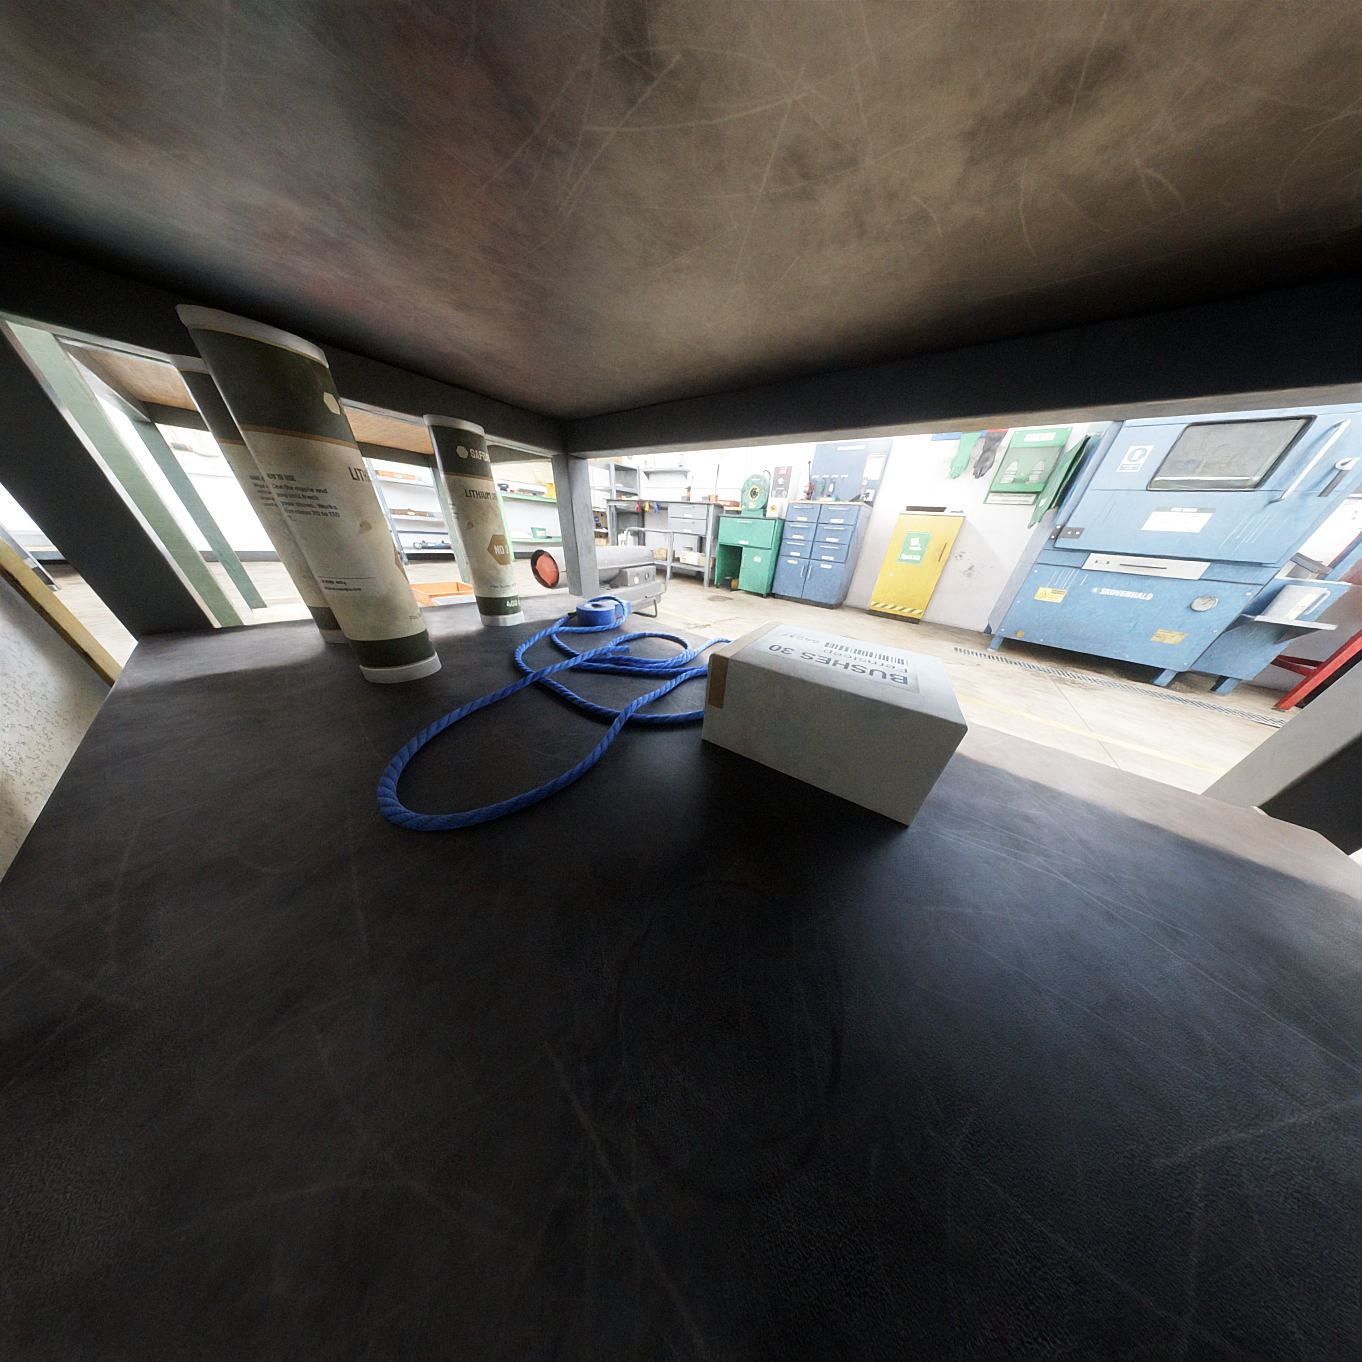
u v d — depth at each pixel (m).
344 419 0.217
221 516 2.709
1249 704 1.744
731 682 0.208
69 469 0.273
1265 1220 0.080
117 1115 0.080
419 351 0.353
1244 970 0.131
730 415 0.386
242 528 2.807
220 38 0.120
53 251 0.246
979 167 0.138
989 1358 0.064
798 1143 0.084
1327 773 0.221
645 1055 0.096
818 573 3.069
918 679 0.196
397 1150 0.079
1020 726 1.291
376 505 0.242
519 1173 0.077
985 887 0.154
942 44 0.106
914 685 0.186
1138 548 1.713
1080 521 1.801
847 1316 0.066
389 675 0.276
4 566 0.283
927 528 2.575
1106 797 0.222
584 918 0.127
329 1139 0.079
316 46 0.120
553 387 0.418
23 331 0.355
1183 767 1.119
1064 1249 0.074
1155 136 0.123
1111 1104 0.095
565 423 0.561
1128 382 0.218
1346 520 1.728
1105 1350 0.065
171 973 0.103
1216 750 1.249
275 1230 0.069
